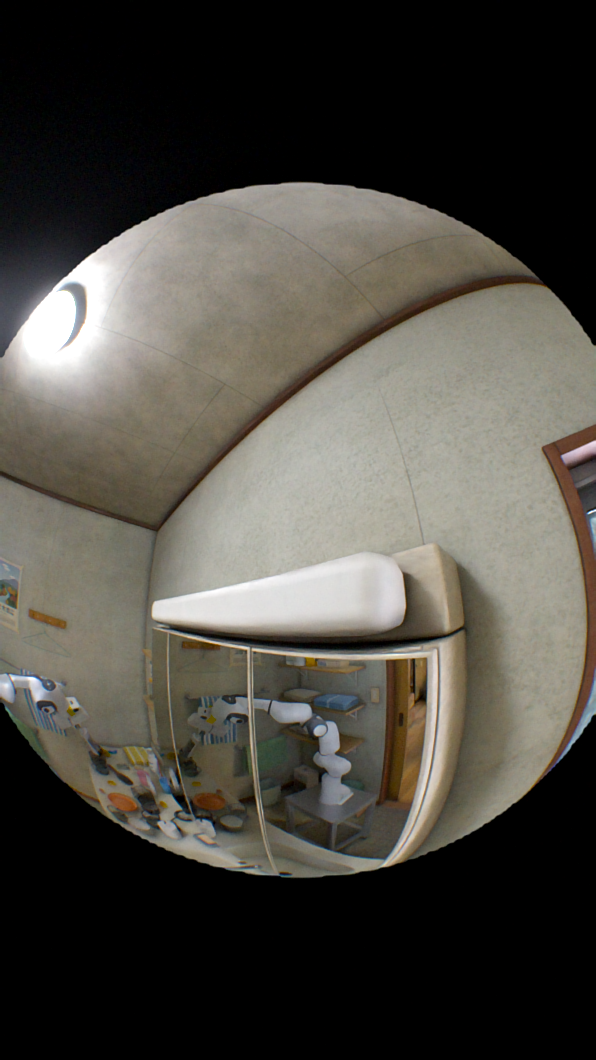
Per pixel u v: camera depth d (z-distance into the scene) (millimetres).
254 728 214
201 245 210
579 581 131
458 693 164
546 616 156
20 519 779
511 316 198
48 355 286
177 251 204
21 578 721
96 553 1202
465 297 280
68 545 1057
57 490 993
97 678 936
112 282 204
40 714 406
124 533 1386
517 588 194
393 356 412
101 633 1077
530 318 161
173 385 596
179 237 161
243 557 603
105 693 931
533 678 141
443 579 184
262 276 328
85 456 800
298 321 453
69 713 406
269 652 232
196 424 764
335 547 405
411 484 331
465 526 260
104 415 630
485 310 245
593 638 87
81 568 1097
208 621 319
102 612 1128
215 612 304
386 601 162
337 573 184
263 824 145
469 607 232
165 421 727
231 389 645
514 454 222
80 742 577
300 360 566
